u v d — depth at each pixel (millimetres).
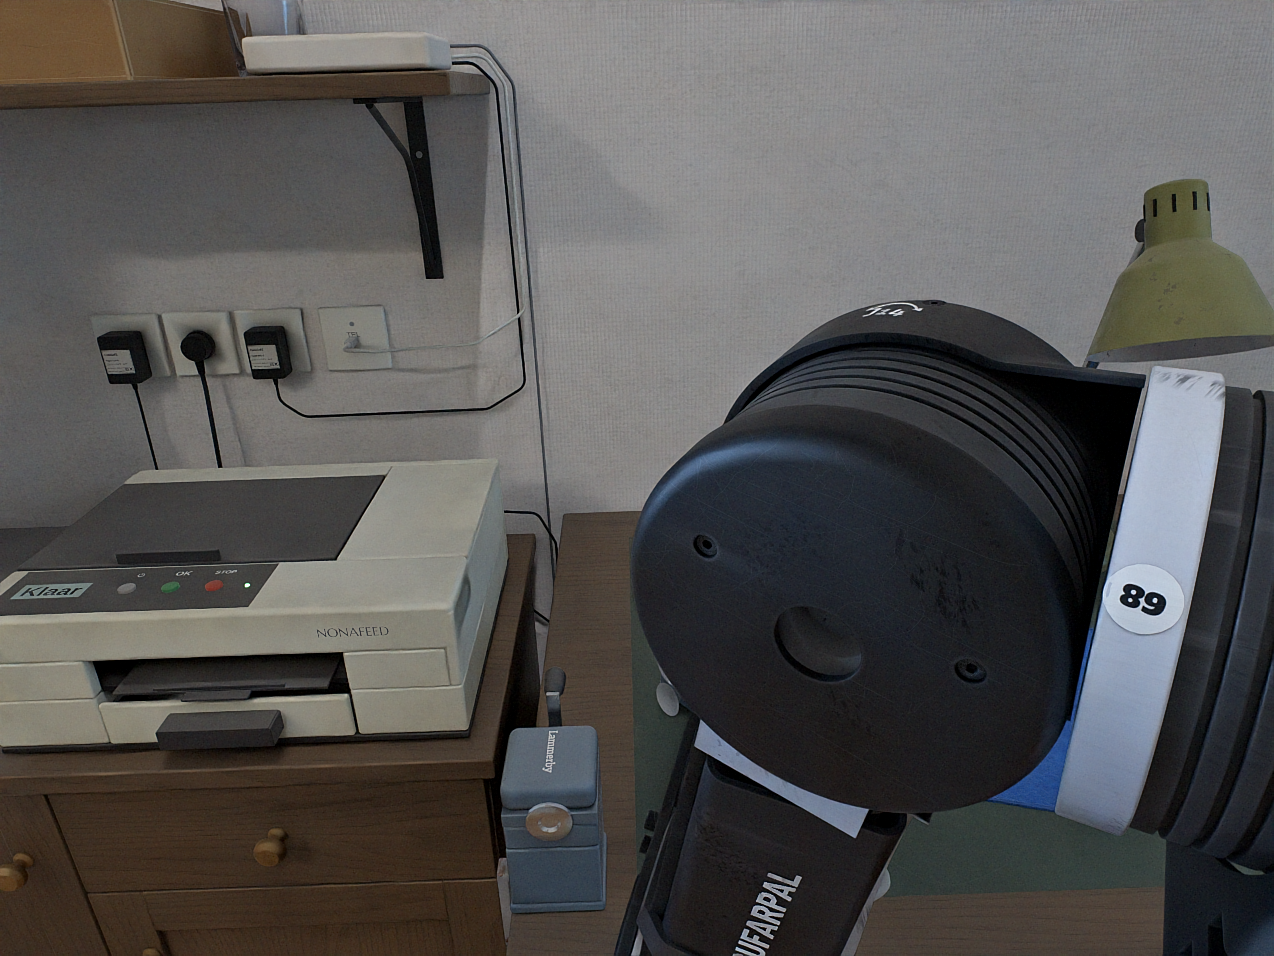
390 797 820
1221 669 148
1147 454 158
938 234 1061
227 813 824
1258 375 1144
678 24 963
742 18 961
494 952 909
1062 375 189
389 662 774
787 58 979
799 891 258
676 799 400
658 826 369
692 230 1054
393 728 804
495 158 1016
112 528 905
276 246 1053
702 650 208
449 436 1158
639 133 1008
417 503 939
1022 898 605
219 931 899
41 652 763
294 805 822
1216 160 1032
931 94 997
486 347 1109
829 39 972
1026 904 601
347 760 794
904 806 196
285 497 963
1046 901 602
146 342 1089
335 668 805
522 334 1103
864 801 202
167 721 777
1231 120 1014
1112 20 969
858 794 202
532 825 567
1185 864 194
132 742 802
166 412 1136
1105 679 153
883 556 169
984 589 161
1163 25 972
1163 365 1136
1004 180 1037
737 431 181
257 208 1034
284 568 817
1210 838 162
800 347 221
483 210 1040
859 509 167
